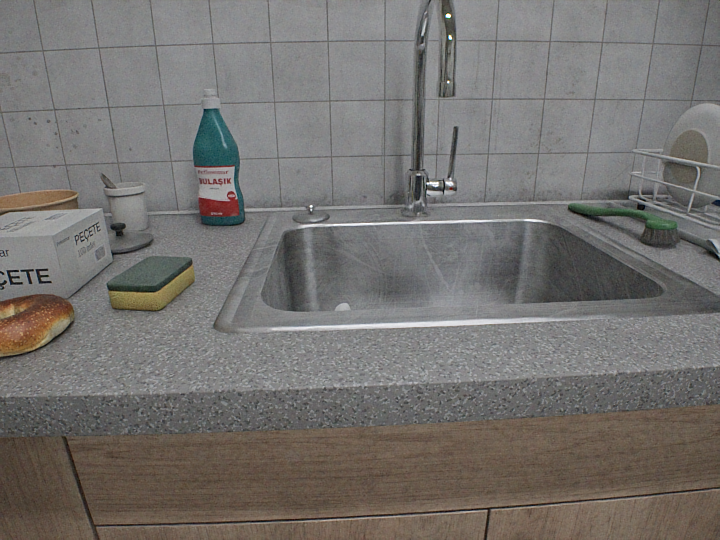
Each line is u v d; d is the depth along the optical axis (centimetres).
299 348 40.2
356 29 78.5
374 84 81.8
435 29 79.1
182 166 85.0
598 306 46.4
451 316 44.6
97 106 80.6
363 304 82.2
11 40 76.0
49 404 34.2
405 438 41.8
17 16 74.8
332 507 44.3
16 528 43.6
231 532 44.9
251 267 58.5
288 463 42.2
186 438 40.7
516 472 44.0
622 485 45.5
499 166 88.0
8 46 76.3
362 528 45.5
